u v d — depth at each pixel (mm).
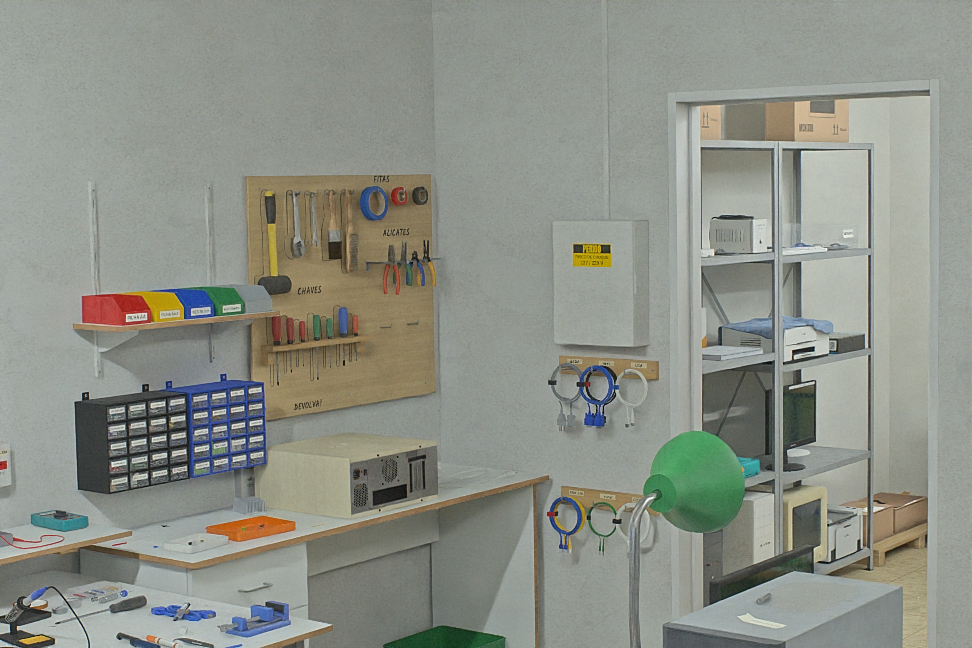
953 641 4916
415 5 5846
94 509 4824
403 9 5797
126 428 4736
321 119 5499
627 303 5403
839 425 8556
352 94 5611
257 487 5219
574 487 5690
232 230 5207
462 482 5593
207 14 5092
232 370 5230
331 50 5524
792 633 2286
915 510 8554
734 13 5197
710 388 7527
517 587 5784
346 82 5586
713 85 5261
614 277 5426
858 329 8687
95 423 4702
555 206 5662
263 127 5295
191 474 4936
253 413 5181
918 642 6687
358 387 5645
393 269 5762
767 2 5125
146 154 4926
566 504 5706
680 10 5312
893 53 4891
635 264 5392
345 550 5595
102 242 4811
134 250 4905
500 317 5838
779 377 7144
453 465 5934
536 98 5675
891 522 8307
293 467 5118
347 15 5577
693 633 2307
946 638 4929
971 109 4762
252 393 5177
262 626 4030
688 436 2154
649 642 5565
